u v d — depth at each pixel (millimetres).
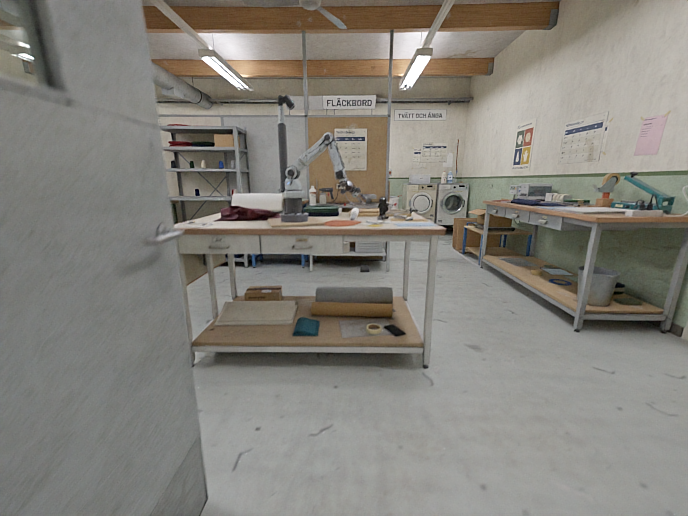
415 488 1214
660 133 2544
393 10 3814
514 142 4731
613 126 2984
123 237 725
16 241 500
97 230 653
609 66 3045
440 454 1361
